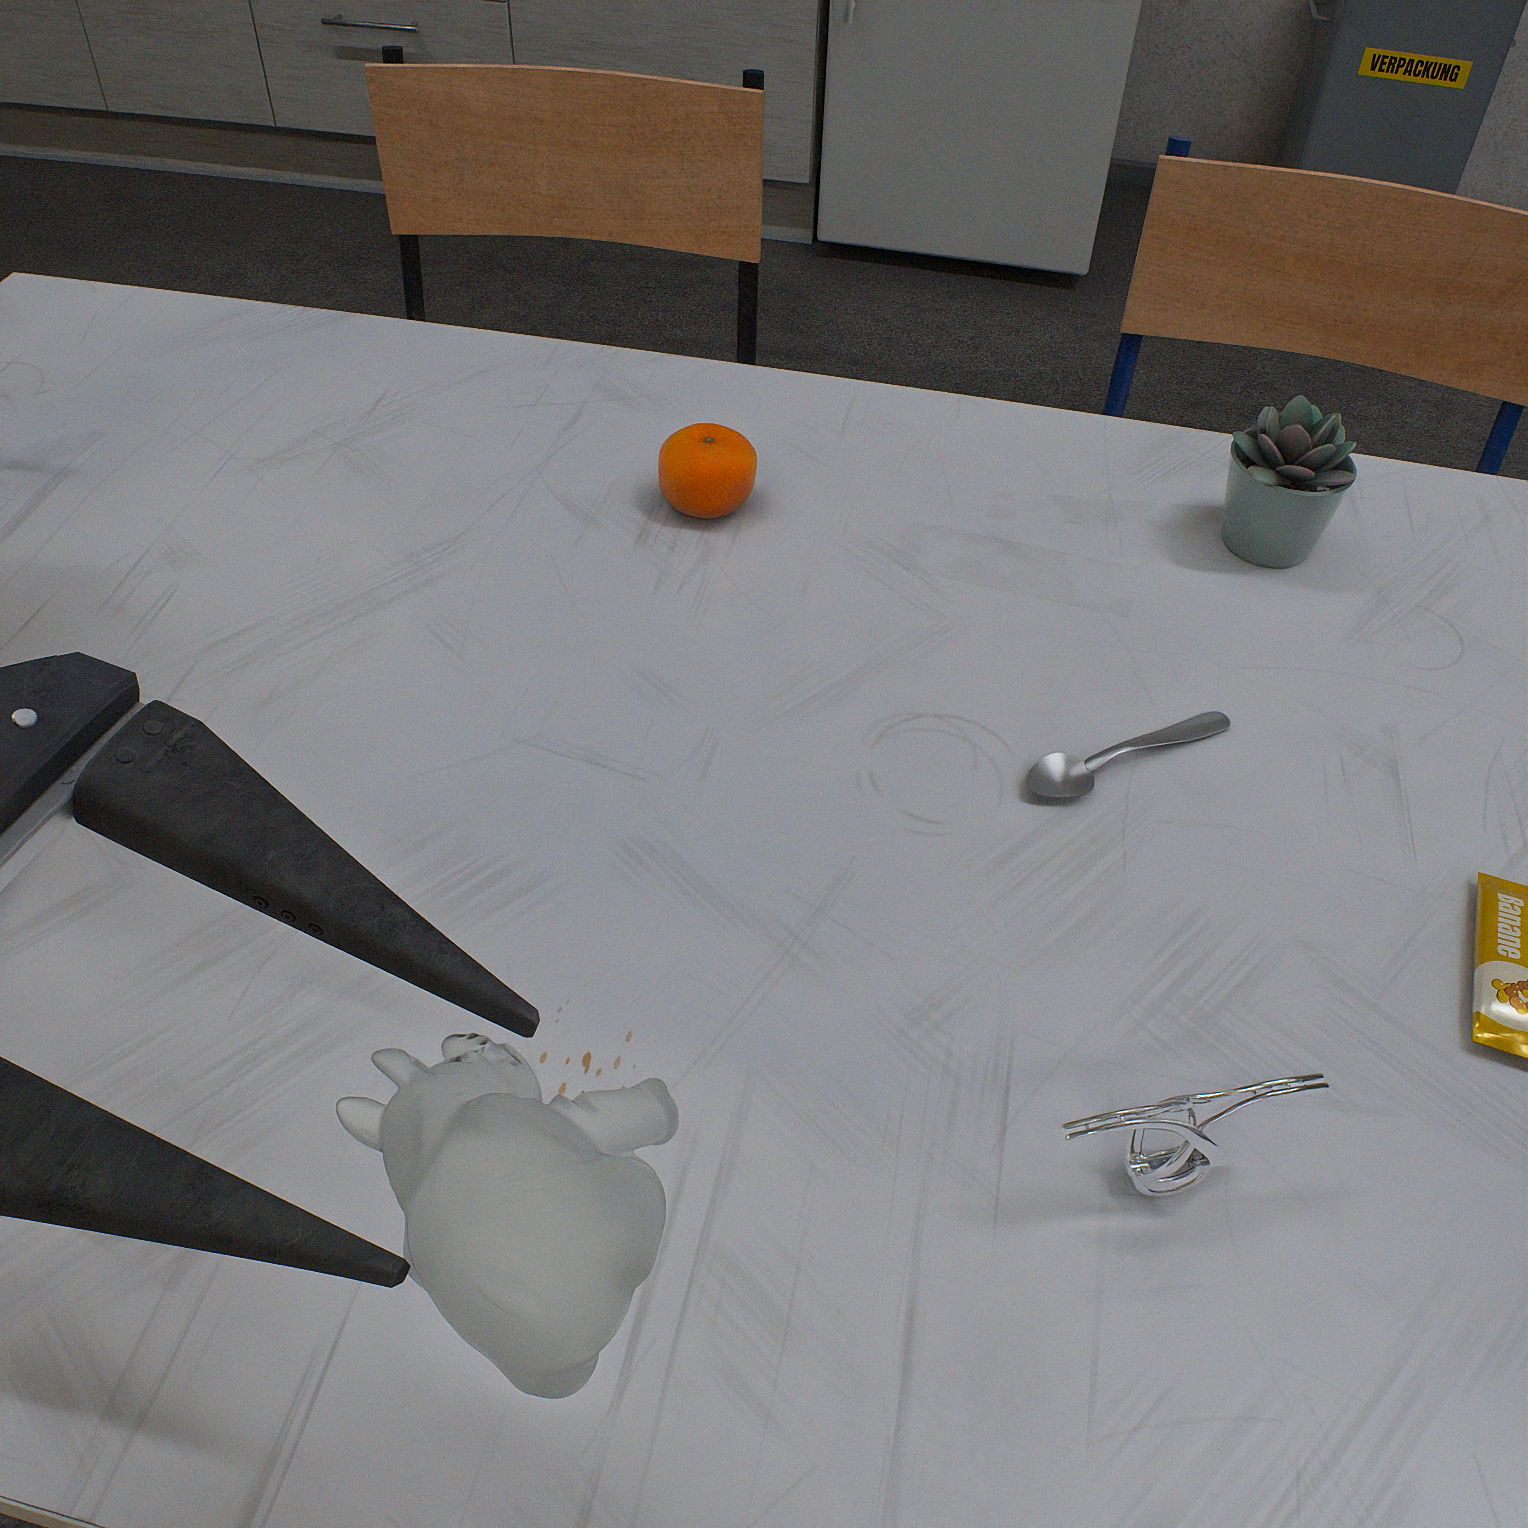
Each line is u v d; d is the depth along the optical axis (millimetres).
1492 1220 529
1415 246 1173
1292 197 1172
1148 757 706
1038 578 810
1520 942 611
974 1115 556
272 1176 526
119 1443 454
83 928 606
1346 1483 458
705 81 2515
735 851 652
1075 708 731
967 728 717
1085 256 2591
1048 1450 464
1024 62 2363
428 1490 448
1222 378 2447
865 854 653
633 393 941
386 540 814
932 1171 538
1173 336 1282
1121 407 1338
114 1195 258
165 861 322
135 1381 468
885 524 842
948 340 2504
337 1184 525
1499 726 733
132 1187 260
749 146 1277
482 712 713
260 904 321
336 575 789
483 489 854
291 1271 499
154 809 316
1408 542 851
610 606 777
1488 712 741
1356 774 703
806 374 967
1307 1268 514
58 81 2773
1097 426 933
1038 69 2366
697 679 736
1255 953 619
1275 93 2838
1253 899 642
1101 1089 567
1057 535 841
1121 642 771
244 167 2905
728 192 1315
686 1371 480
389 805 665
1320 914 636
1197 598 802
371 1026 576
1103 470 894
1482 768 710
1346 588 815
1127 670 754
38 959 593
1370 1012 598
